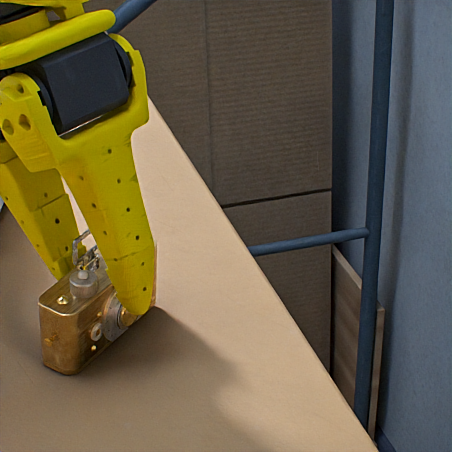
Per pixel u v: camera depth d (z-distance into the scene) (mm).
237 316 406
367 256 1392
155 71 1356
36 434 349
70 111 340
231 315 407
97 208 353
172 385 371
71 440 346
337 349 1613
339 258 1557
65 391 368
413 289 1399
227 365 380
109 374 376
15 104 333
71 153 341
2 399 365
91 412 358
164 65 1356
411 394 1456
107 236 357
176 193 491
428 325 1371
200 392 367
